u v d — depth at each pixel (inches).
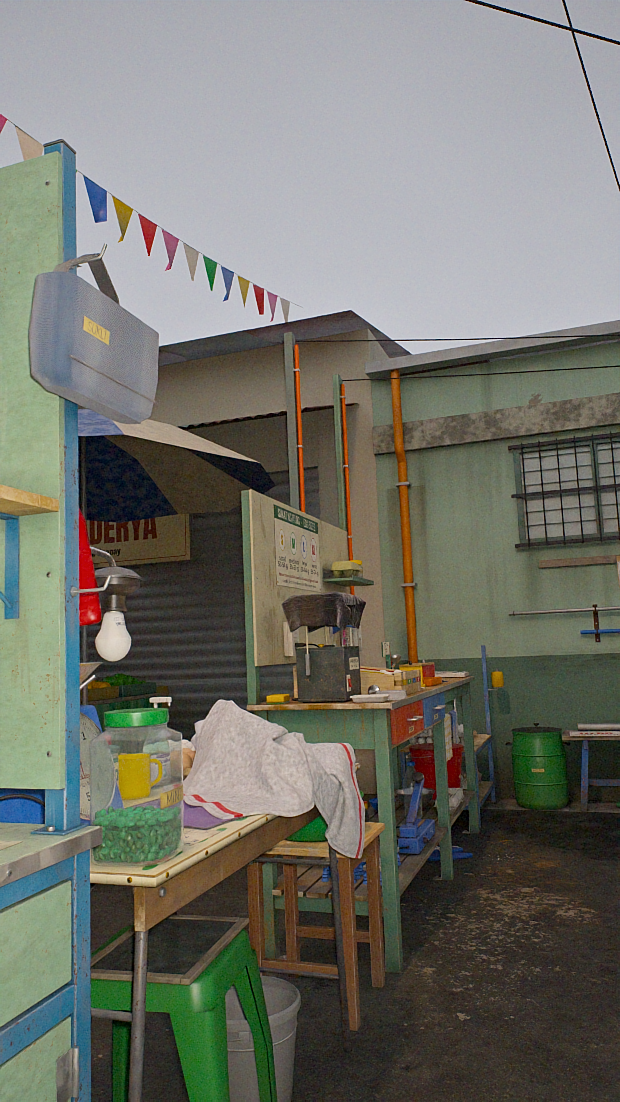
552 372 203.36
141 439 192.51
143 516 225.86
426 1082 70.65
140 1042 43.42
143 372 39.67
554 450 200.82
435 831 128.02
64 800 35.60
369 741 98.35
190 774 70.02
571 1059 73.56
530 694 197.36
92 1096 70.71
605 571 194.23
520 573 201.09
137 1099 42.80
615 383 197.82
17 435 38.04
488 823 170.00
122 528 239.01
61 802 35.62
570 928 106.60
